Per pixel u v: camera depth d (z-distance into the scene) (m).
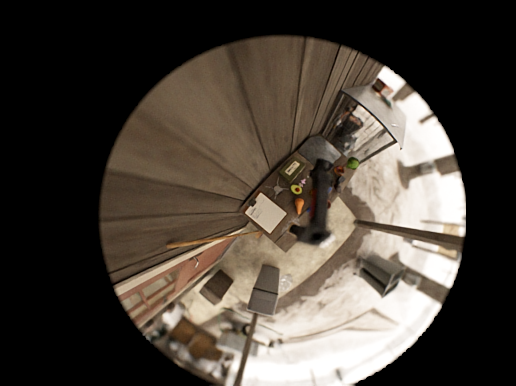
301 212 0.699
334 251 1.535
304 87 0.163
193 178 0.215
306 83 0.148
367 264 1.241
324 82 0.157
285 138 0.455
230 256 1.569
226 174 0.337
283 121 0.312
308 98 0.236
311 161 0.663
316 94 0.225
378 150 0.423
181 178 0.174
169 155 0.102
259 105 0.169
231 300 1.667
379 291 0.796
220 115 0.130
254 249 1.549
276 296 0.912
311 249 1.536
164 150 0.082
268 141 0.369
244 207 0.702
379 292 0.789
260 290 0.944
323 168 0.349
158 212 0.148
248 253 1.557
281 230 0.710
